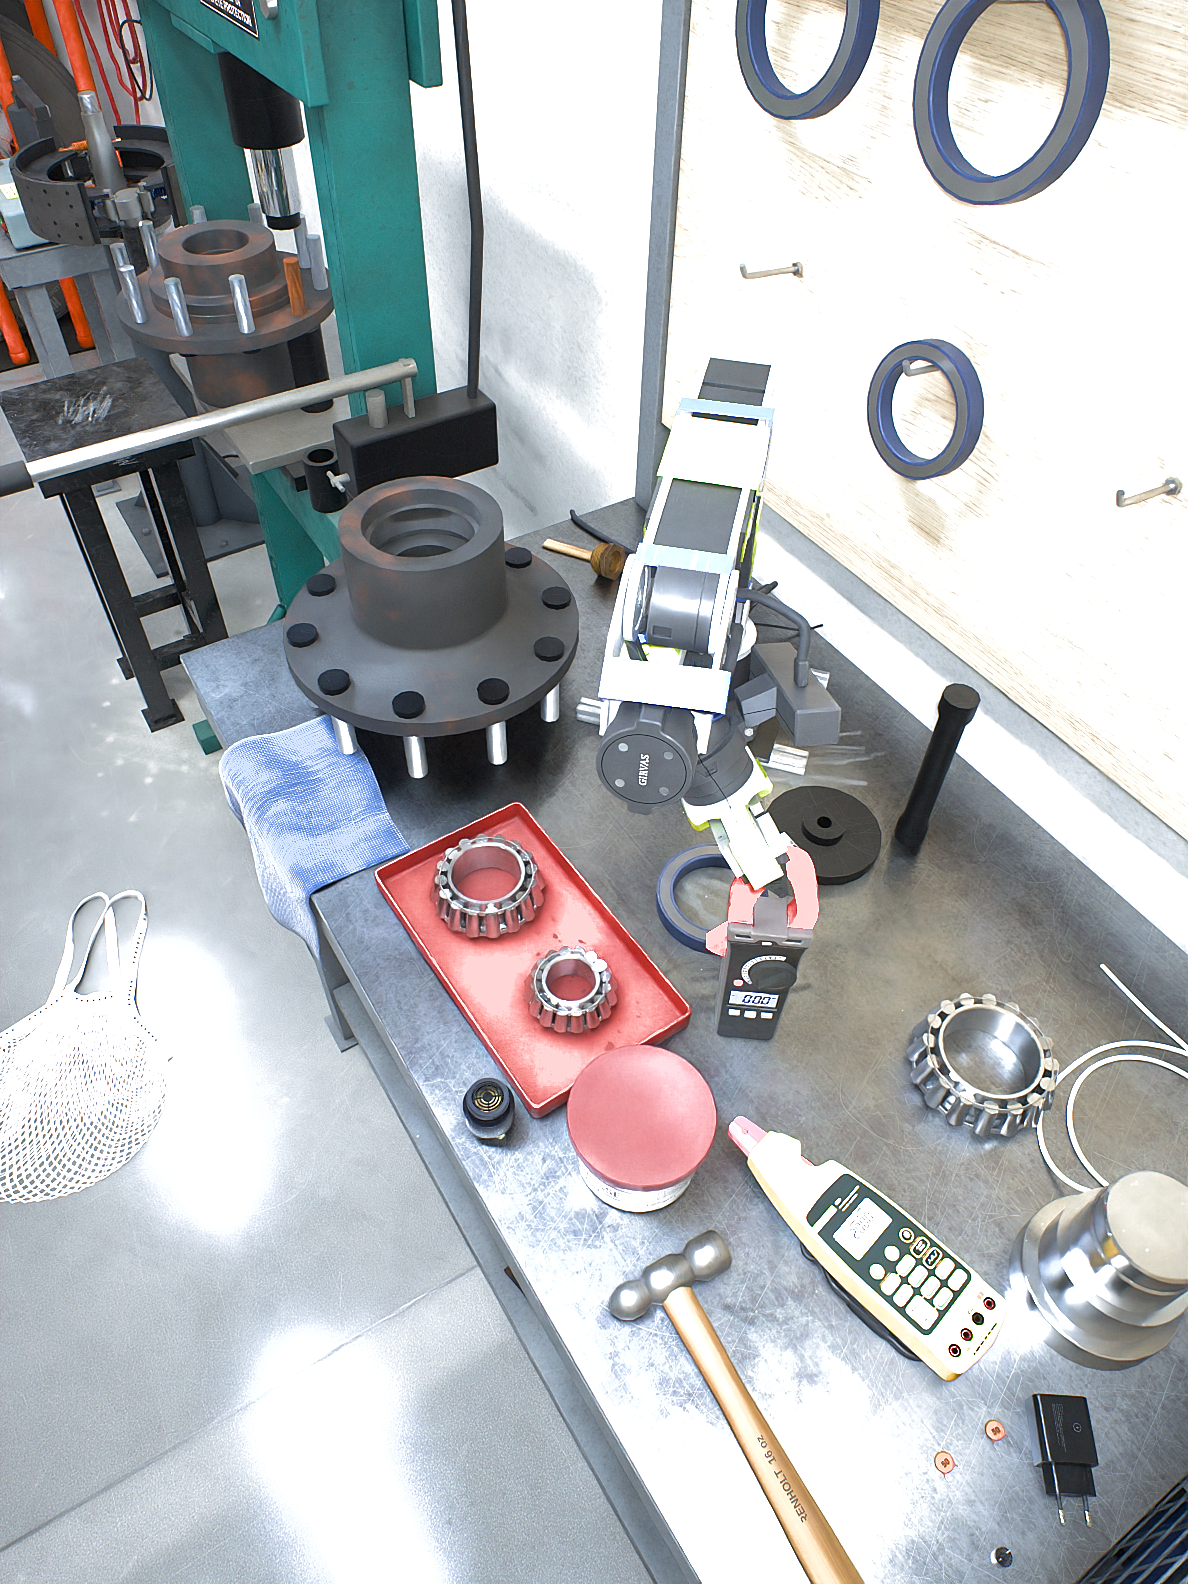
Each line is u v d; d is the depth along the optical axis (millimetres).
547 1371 1423
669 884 1054
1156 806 961
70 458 1122
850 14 847
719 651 645
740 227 1130
